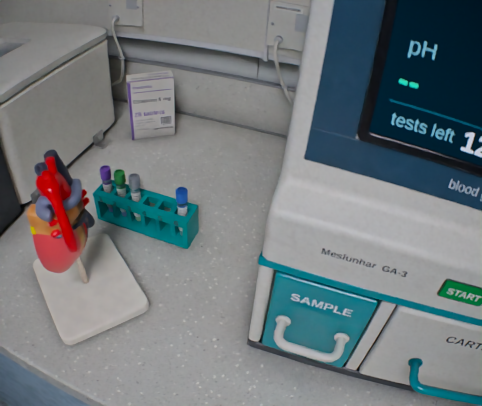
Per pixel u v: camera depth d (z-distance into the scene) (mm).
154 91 712
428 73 255
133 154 730
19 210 583
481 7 219
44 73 551
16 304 473
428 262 293
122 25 734
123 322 473
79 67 627
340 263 325
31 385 608
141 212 556
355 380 431
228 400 409
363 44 262
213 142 772
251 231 603
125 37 752
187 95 819
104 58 686
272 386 424
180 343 459
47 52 570
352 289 338
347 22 258
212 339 466
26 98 531
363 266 318
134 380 418
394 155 290
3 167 525
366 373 410
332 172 315
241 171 709
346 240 308
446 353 347
